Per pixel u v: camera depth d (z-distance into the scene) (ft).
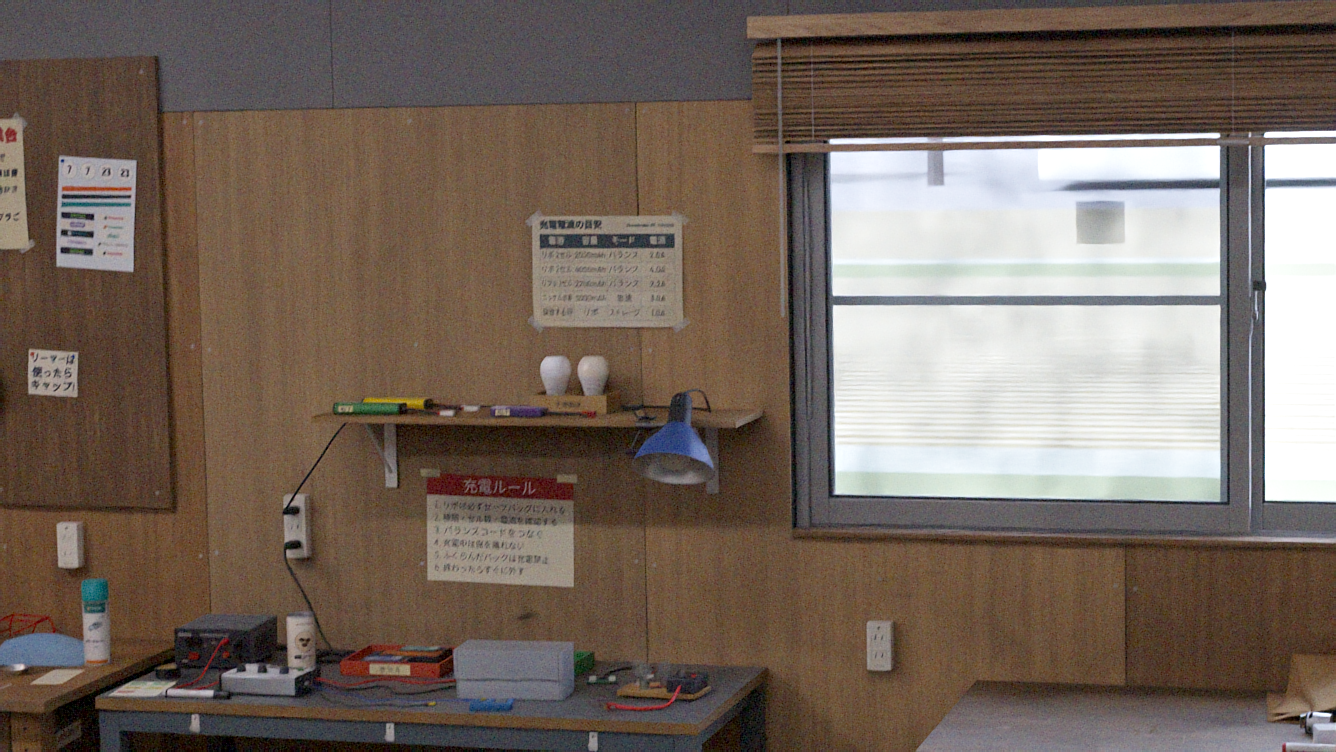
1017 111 16.674
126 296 18.581
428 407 17.877
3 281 18.822
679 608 17.780
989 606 17.227
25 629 19.086
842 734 17.565
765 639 17.643
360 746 18.482
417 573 18.251
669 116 17.487
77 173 18.588
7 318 18.840
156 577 18.775
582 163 17.673
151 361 18.576
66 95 18.561
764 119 17.116
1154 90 16.441
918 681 17.397
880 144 16.910
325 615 18.461
